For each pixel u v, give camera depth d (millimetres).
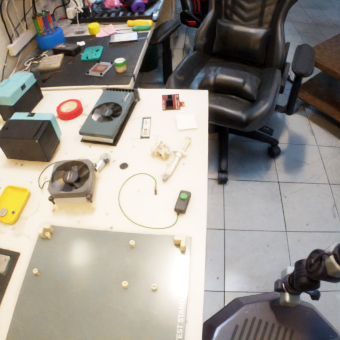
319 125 1774
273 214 1366
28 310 406
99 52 936
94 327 393
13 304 417
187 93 762
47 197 557
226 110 1223
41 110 747
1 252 473
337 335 772
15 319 396
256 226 1329
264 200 1421
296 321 816
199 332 390
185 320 398
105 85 806
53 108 749
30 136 558
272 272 1178
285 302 728
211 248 1269
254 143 1680
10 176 597
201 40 1434
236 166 1571
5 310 409
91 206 530
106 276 446
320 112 1861
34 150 579
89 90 794
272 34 1314
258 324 821
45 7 1048
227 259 1231
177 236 468
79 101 730
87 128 634
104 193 560
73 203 546
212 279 1176
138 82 2141
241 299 921
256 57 1377
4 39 832
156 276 445
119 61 822
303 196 1425
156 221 516
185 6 1958
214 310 1090
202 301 421
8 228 512
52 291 429
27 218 526
